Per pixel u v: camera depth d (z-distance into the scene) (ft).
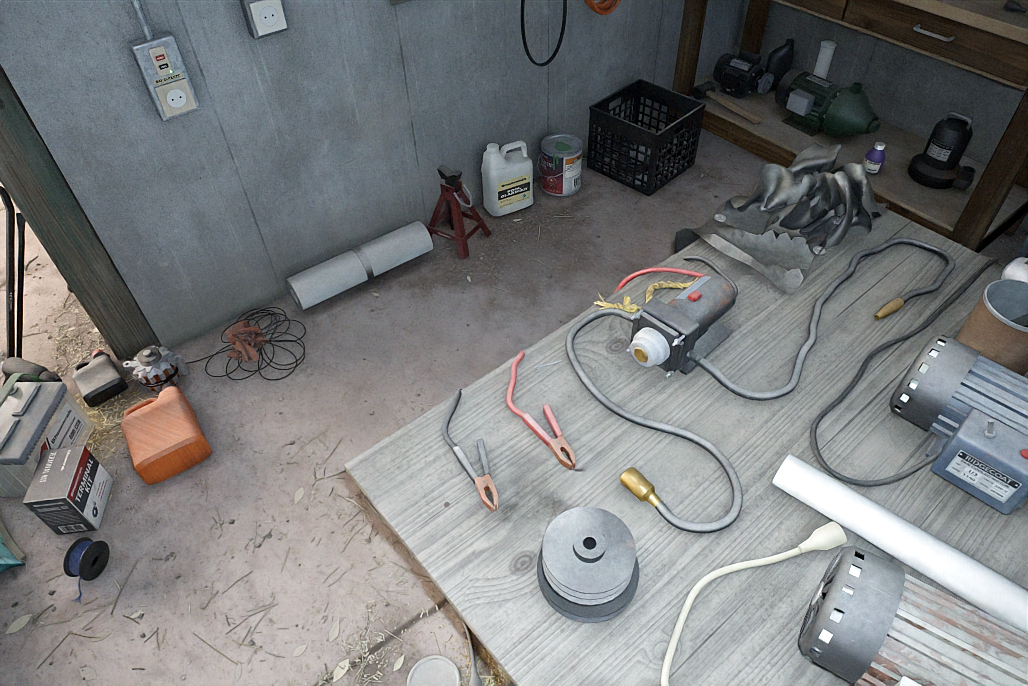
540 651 2.572
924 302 3.832
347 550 5.642
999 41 6.143
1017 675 2.023
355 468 3.163
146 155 6.003
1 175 5.542
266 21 5.822
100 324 6.848
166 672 4.985
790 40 9.177
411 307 7.661
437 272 8.067
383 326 7.462
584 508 2.711
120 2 5.213
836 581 2.263
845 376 3.470
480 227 8.374
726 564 2.792
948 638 2.108
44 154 5.659
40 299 7.930
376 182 7.760
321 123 6.905
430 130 7.815
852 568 2.371
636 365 3.560
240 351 7.043
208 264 7.014
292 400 6.771
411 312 7.604
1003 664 2.045
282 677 4.950
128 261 6.454
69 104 5.392
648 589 2.728
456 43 7.359
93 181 5.844
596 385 3.473
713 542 2.861
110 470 6.241
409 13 6.811
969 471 2.789
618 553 2.574
